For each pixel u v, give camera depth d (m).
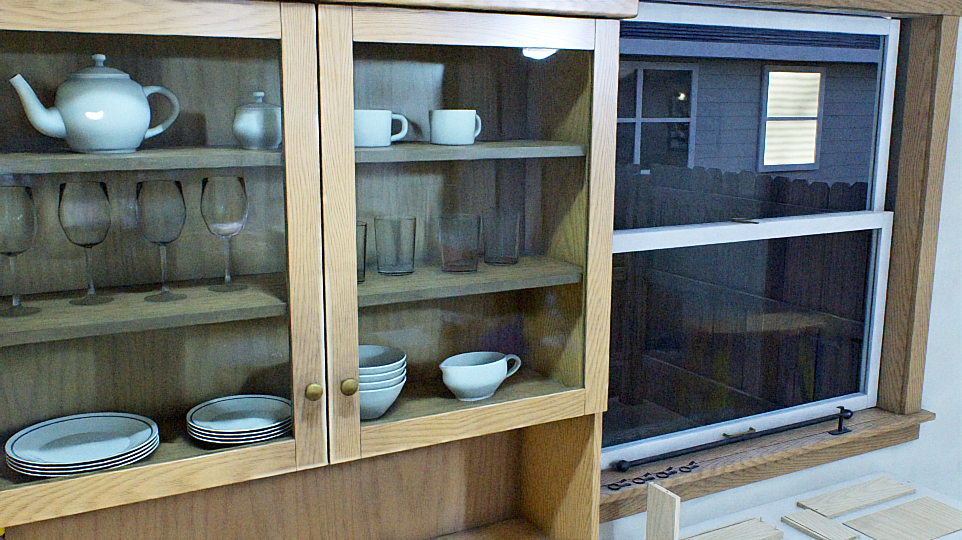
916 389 2.803
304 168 1.451
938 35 2.593
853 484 2.670
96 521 1.676
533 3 1.576
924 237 2.699
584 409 1.806
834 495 2.566
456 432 1.670
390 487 1.962
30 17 1.233
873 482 2.654
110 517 1.687
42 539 1.636
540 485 2.054
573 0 1.614
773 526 2.407
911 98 2.678
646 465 2.408
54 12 1.246
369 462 1.928
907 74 2.682
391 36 1.484
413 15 1.496
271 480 1.828
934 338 2.833
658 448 2.458
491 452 2.073
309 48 1.423
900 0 2.477
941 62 2.605
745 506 2.546
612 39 1.691
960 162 2.751
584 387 1.799
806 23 2.506
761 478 2.538
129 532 1.709
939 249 2.772
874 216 2.721
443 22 1.523
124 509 1.697
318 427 1.537
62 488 1.355
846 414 2.748
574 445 1.920
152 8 1.304
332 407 1.543
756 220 2.548
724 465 2.411
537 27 1.611
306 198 1.461
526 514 2.119
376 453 1.598
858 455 2.749
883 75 2.699
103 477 1.381
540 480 2.052
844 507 2.491
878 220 2.733
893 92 2.722
